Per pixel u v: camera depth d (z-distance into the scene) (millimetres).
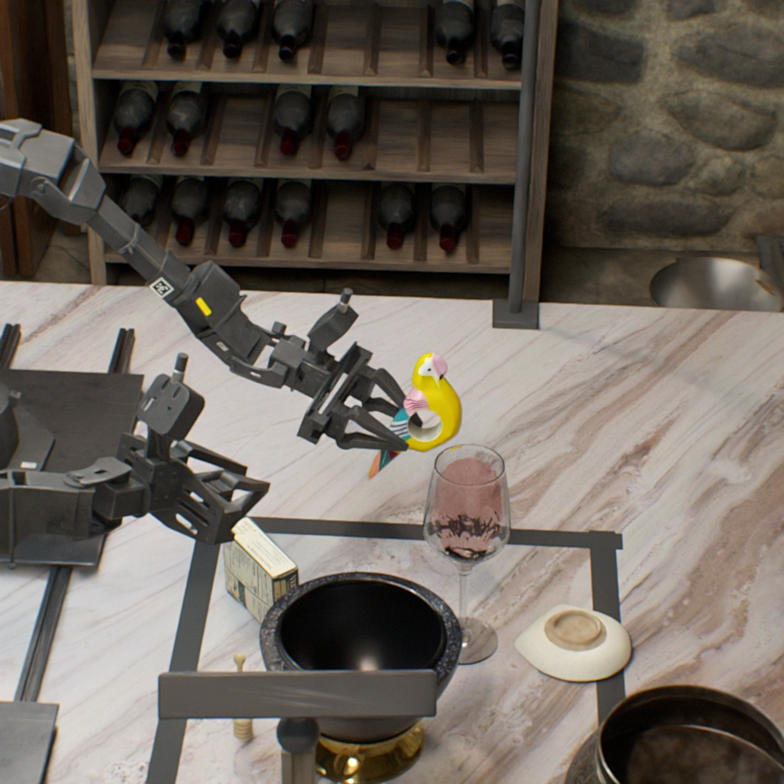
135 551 2405
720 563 2407
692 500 2504
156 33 4092
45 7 4360
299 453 2566
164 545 2415
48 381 2637
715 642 2295
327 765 2113
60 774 2111
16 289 2864
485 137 4228
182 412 1840
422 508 2481
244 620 2310
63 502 1810
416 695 1291
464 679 2239
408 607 2160
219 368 2715
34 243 4408
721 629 2313
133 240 2281
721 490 2521
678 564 2405
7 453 2468
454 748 2153
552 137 4445
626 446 2591
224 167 4105
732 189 4500
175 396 1849
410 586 2142
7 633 2285
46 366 2712
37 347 2748
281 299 2856
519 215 2728
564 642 2247
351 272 4488
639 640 2295
